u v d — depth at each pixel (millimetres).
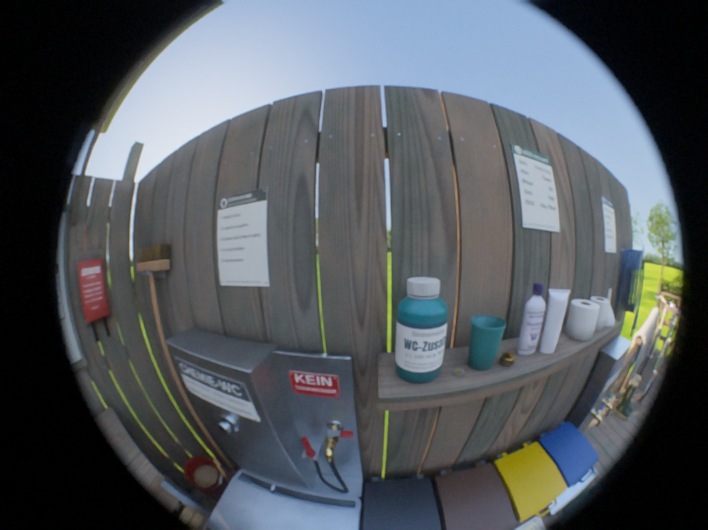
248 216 405
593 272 385
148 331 493
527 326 325
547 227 378
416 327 297
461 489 329
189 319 458
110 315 268
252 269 421
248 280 425
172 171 396
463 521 168
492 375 294
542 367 253
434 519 216
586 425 341
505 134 356
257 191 397
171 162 391
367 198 396
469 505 235
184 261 433
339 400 428
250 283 425
